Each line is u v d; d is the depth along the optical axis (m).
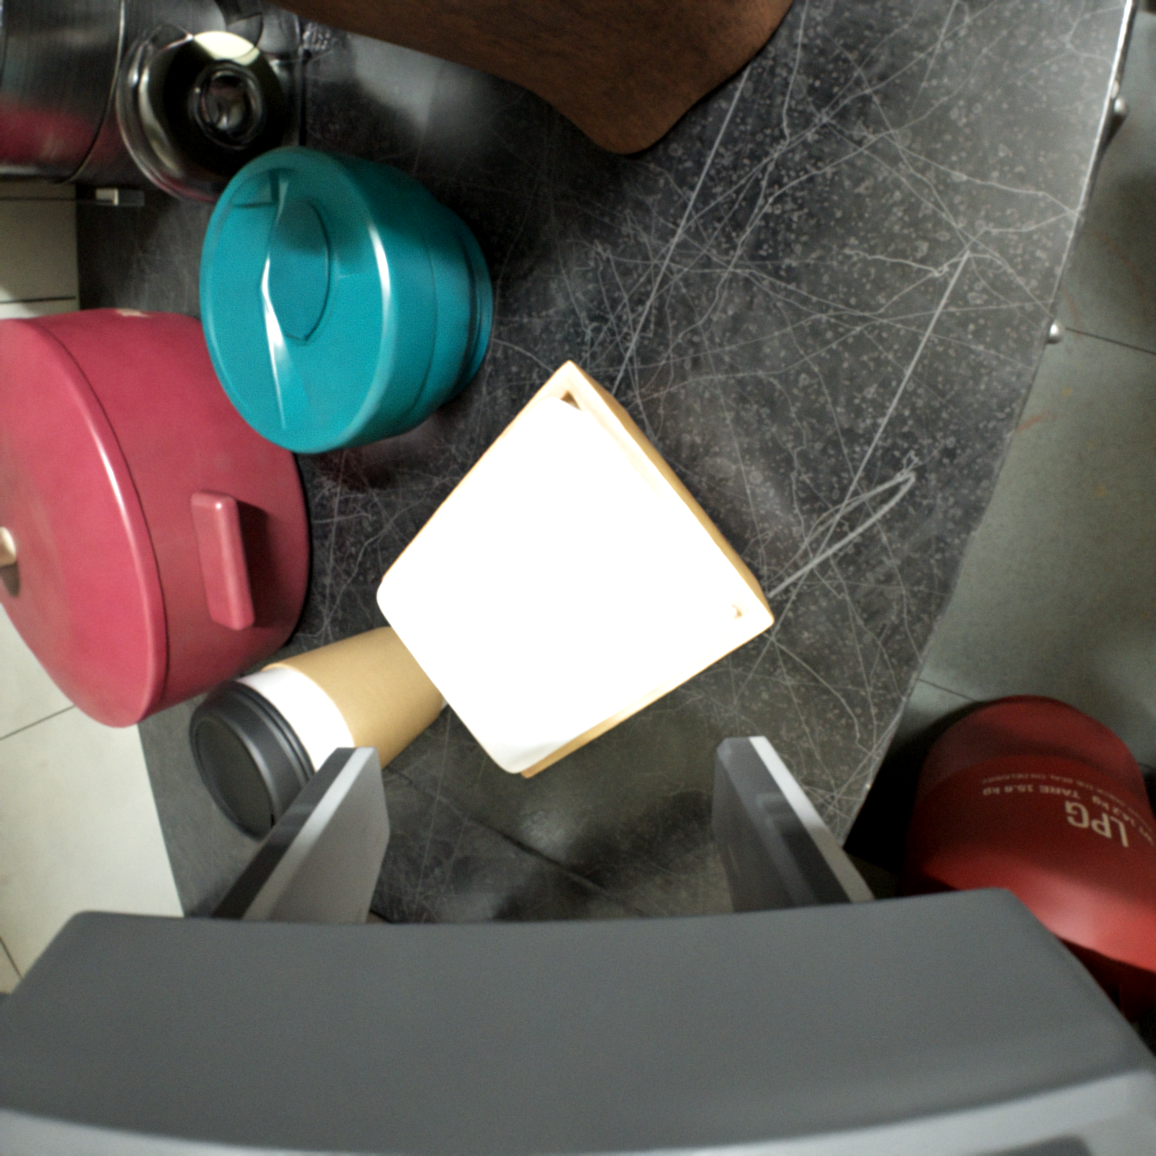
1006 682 0.988
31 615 0.299
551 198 0.224
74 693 0.318
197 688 0.322
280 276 0.211
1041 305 0.167
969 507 0.193
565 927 0.059
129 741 0.538
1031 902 0.617
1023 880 0.630
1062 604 0.917
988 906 0.060
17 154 0.231
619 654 0.229
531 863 0.337
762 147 0.188
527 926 0.059
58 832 0.497
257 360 0.229
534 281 0.237
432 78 0.229
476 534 0.236
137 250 0.344
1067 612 0.917
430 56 0.227
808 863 0.085
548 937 0.058
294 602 0.340
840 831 0.247
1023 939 0.055
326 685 0.252
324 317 0.209
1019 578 0.936
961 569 0.200
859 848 1.198
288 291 0.211
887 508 0.204
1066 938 0.589
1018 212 0.163
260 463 0.301
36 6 0.193
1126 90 0.683
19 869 0.471
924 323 0.183
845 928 0.058
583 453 0.194
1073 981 0.051
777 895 0.086
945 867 0.691
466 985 0.053
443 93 0.229
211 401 0.286
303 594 0.344
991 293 0.172
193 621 0.285
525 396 0.254
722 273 0.206
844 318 0.193
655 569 0.224
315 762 0.235
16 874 0.469
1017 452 0.889
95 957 0.052
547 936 0.058
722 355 0.214
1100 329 0.792
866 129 0.173
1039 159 0.156
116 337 0.272
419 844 0.380
